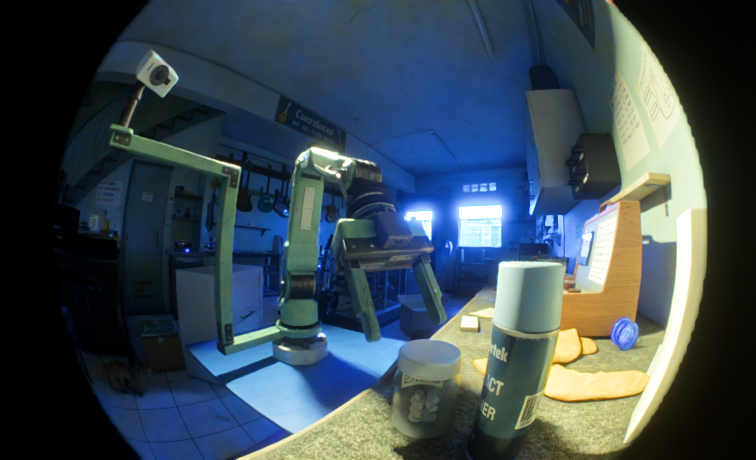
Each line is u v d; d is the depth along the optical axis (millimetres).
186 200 2583
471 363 311
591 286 404
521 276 124
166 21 702
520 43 1367
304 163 531
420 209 5555
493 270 4292
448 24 1366
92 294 642
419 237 274
